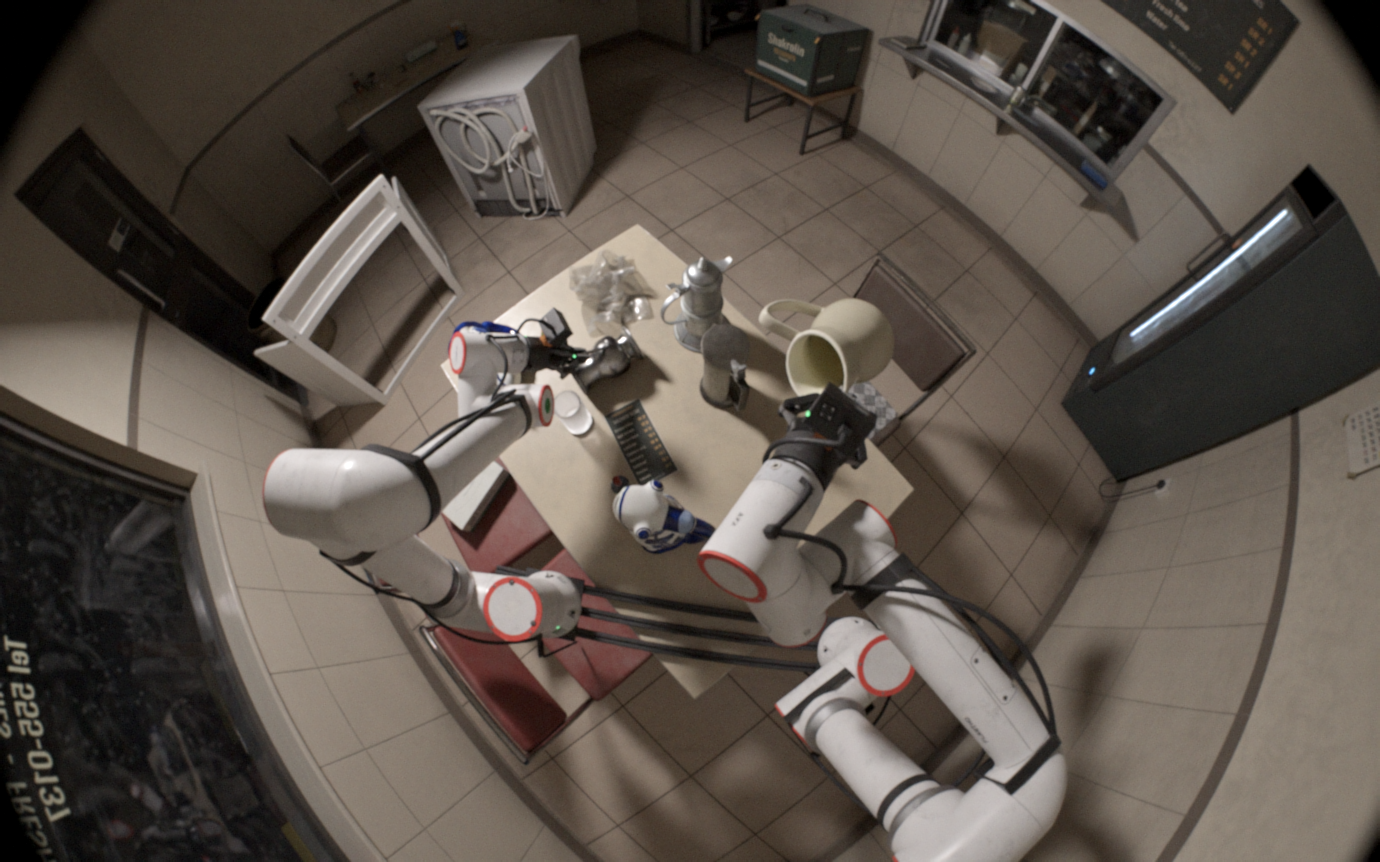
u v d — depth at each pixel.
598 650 1.182
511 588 0.726
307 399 1.886
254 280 1.742
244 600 0.806
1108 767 0.714
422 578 0.589
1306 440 0.531
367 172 2.348
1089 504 1.780
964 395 1.918
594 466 1.032
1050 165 1.504
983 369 1.961
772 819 1.425
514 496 1.296
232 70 0.822
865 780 0.479
